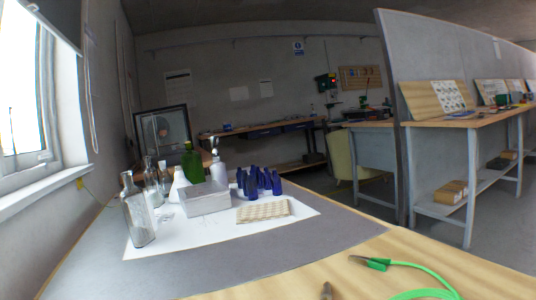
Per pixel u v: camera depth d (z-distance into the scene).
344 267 0.415
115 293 0.400
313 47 4.665
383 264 0.375
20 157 0.719
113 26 2.130
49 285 0.400
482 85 2.268
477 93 2.329
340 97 4.883
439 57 2.080
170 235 0.668
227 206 0.823
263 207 0.781
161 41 3.912
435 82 2.008
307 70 4.657
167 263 0.517
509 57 2.709
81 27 1.167
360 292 0.339
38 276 0.471
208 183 0.945
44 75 0.985
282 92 4.548
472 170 1.358
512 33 4.914
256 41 4.359
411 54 1.958
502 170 2.046
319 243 0.520
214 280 0.440
